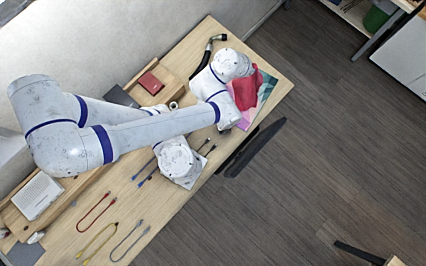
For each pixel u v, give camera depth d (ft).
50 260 4.465
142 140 2.544
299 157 7.530
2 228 4.472
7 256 4.475
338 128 7.708
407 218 7.170
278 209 7.228
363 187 7.348
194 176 4.520
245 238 7.071
